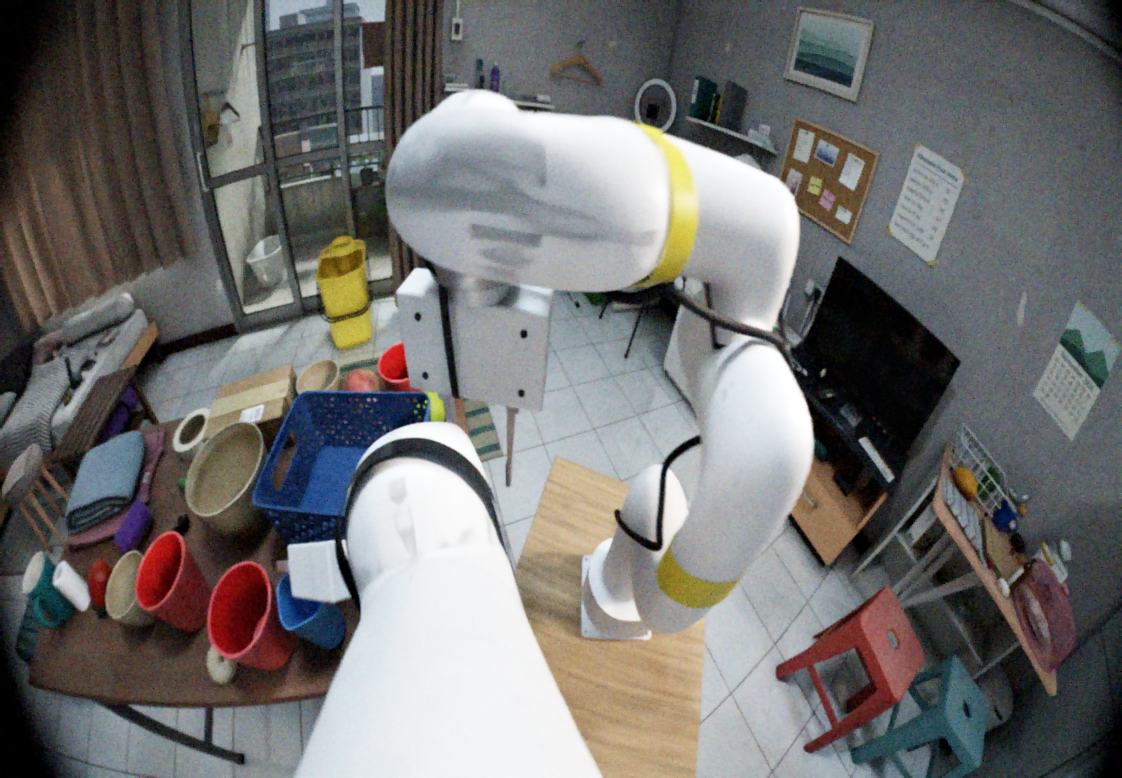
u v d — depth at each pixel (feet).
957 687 1.560
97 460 0.753
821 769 2.305
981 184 2.140
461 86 5.562
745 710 2.918
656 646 1.628
